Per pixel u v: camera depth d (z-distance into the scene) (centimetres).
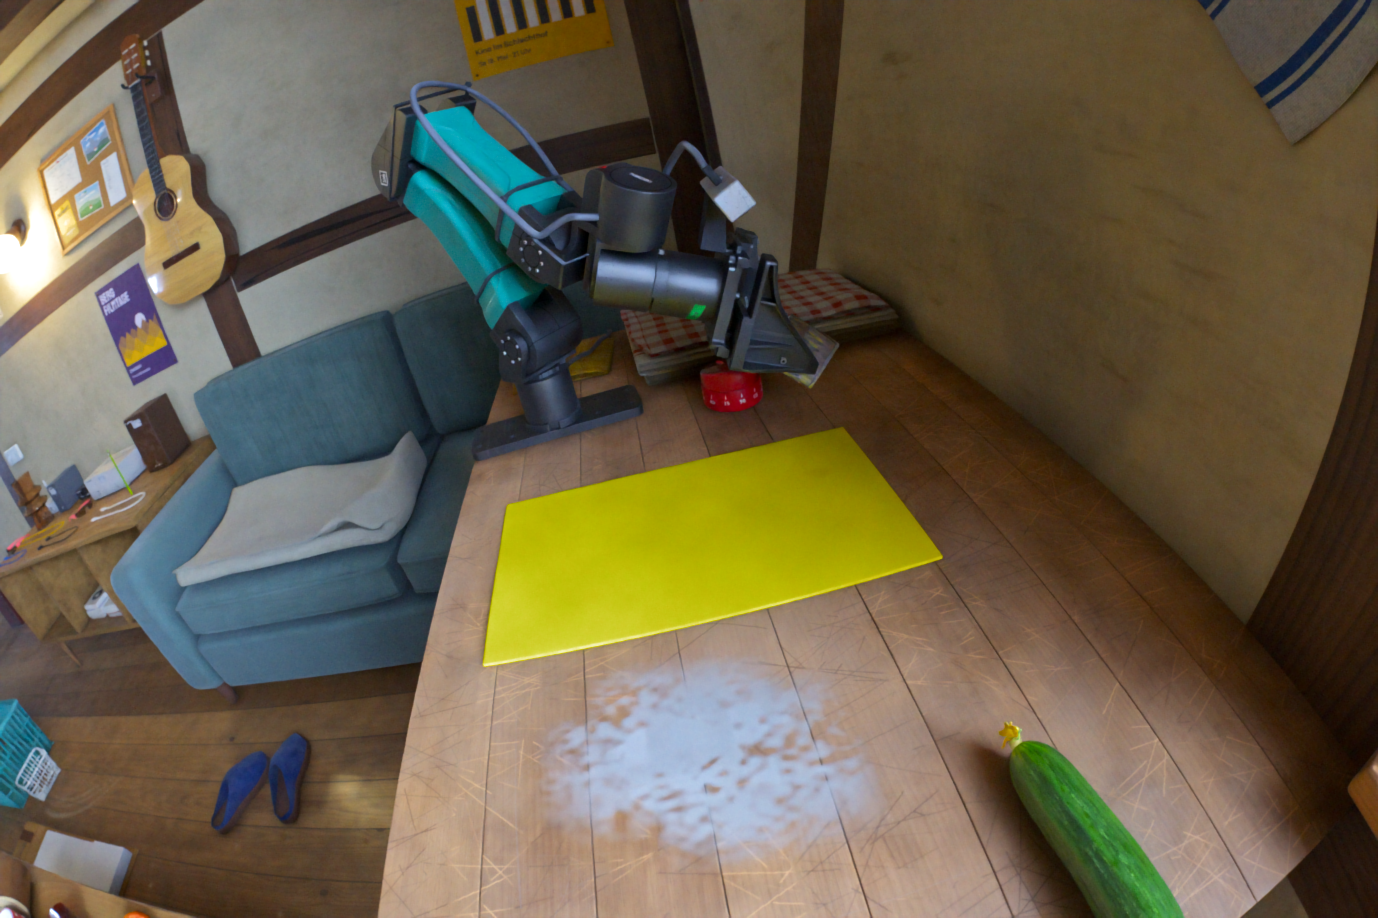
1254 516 23.3
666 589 41.2
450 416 161.3
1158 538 33.0
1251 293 20.3
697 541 44.9
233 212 145.5
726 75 114.6
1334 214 12.7
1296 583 19.7
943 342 62.7
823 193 85.3
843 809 25.2
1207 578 28.1
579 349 85.8
